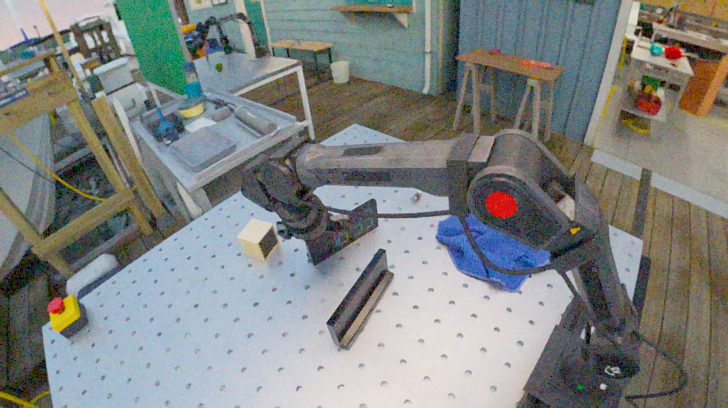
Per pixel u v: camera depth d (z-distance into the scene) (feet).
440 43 10.216
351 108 10.931
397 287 2.084
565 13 6.812
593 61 6.993
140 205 7.729
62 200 12.021
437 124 9.585
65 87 4.249
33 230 4.623
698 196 6.204
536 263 2.008
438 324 1.850
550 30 7.347
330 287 2.123
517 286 1.979
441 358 1.720
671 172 7.047
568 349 1.453
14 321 4.301
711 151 7.741
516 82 8.942
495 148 0.903
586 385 1.201
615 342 0.885
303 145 1.299
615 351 0.904
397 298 2.019
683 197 6.237
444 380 1.582
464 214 0.940
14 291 7.453
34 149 6.808
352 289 1.772
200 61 9.672
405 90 11.919
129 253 6.325
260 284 2.173
